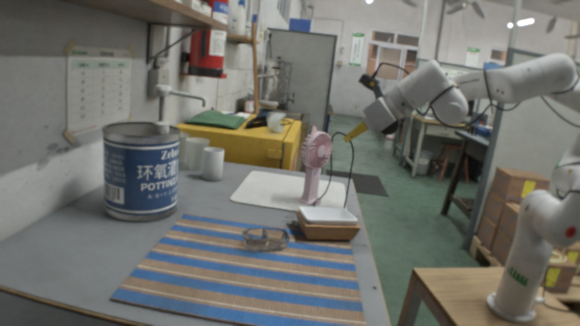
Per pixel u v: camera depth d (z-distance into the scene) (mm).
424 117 4438
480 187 2557
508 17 9616
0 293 475
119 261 618
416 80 807
